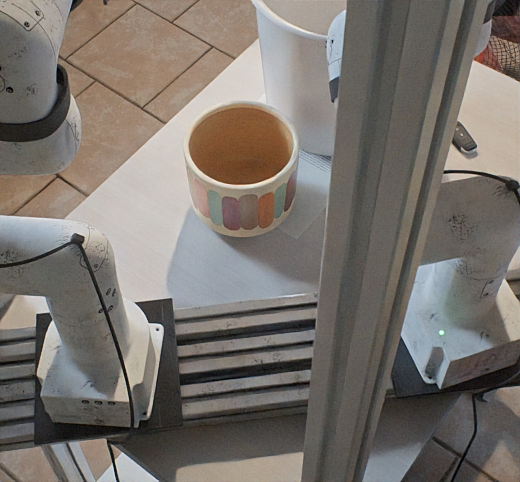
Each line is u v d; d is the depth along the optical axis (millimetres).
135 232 1280
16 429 1068
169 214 1298
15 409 1082
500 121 1392
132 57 2779
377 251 426
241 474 1073
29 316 1203
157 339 1122
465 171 852
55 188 2485
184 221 1290
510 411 2088
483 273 960
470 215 890
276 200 1206
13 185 2494
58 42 678
